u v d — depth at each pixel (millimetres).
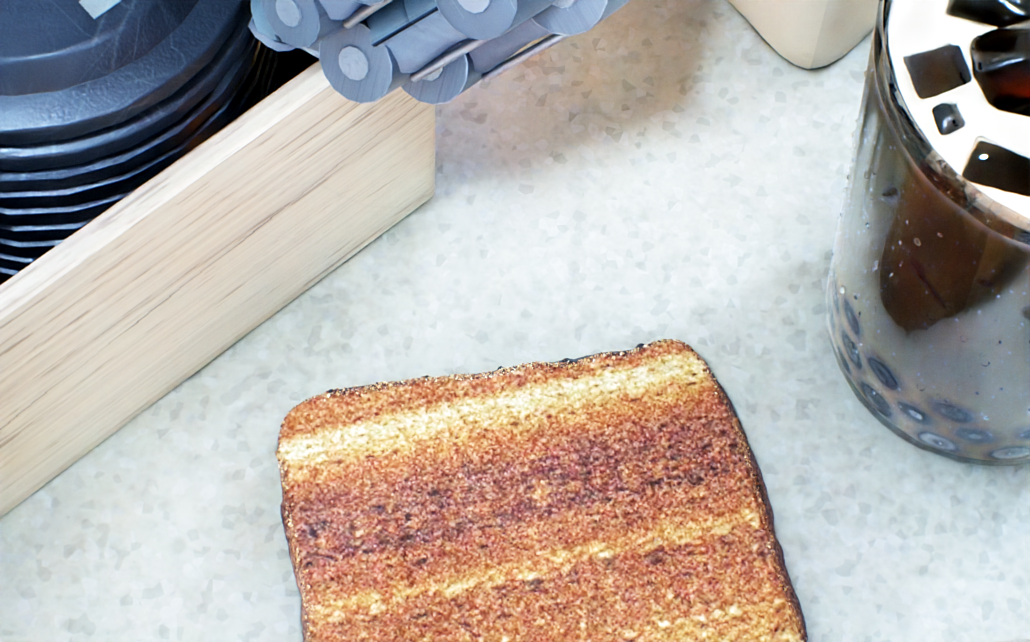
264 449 573
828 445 578
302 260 574
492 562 549
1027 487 575
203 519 565
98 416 558
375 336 586
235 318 572
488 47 483
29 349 511
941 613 561
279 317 587
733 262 598
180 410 576
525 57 487
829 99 618
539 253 597
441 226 599
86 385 542
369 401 565
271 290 574
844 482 574
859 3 601
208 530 564
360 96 474
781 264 598
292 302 589
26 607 555
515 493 556
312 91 516
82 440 562
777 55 623
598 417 565
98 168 512
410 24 461
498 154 608
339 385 580
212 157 508
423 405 565
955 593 564
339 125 535
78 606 555
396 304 590
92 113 494
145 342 547
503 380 568
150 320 541
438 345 586
